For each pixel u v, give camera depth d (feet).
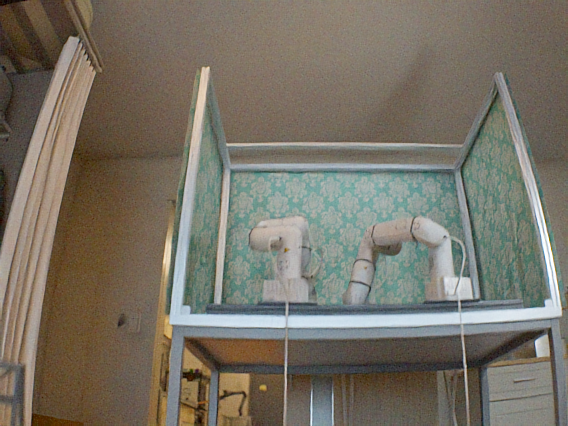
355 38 7.795
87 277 9.817
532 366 7.012
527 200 5.368
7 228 4.328
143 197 10.662
